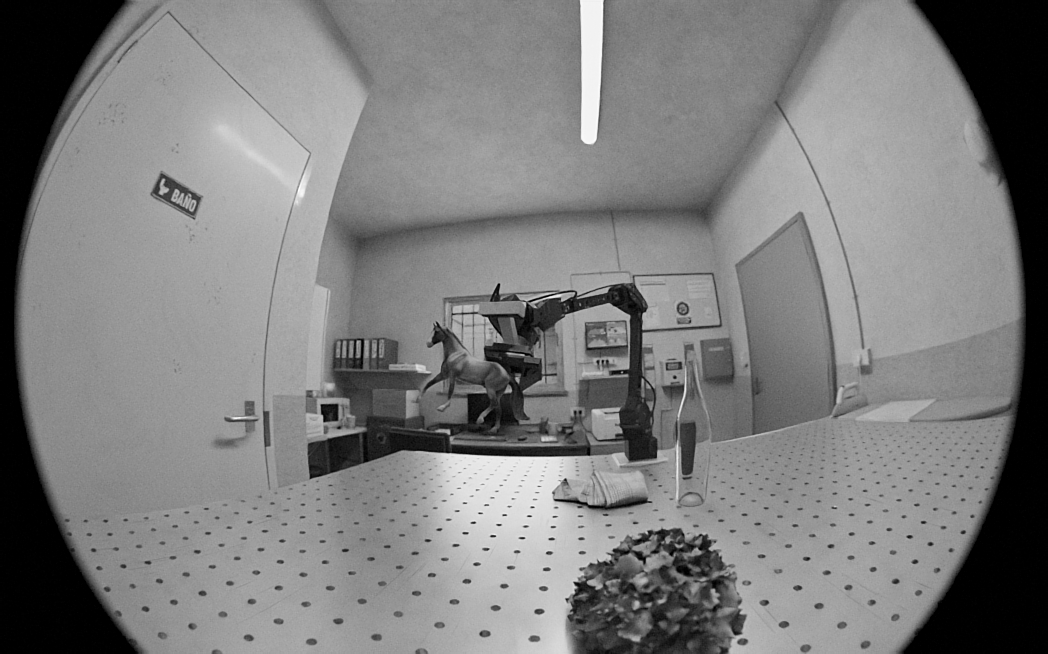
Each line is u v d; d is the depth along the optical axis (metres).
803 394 1.445
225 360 0.634
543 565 0.357
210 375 0.571
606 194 2.782
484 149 2.166
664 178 2.456
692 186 2.521
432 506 0.585
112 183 0.190
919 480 0.146
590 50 1.217
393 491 0.655
